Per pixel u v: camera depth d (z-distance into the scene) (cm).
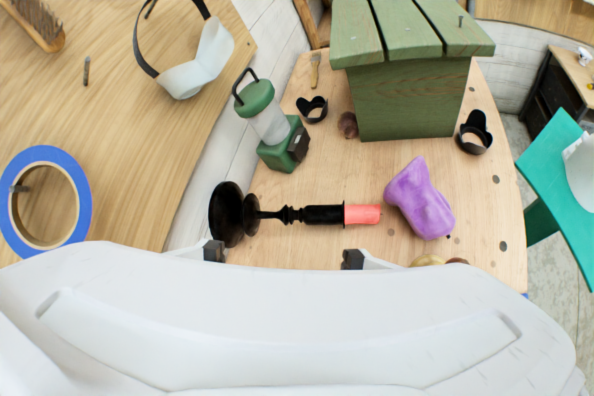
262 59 52.0
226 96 39.4
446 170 31.8
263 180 50.2
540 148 24.9
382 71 26.9
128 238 23.7
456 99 26.1
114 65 19.1
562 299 41.9
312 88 57.0
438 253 27.4
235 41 39.2
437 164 33.1
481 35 15.2
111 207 21.4
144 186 25.9
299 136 43.5
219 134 41.6
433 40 18.2
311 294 5.9
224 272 6.6
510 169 25.1
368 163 39.9
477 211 26.4
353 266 11.0
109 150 20.6
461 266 7.2
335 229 37.3
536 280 57.3
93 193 19.0
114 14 16.7
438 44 17.7
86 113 17.0
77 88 15.3
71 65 13.8
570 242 15.7
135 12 19.4
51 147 11.4
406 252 30.0
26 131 10.3
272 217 38.2
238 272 6.7
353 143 43.5
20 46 7.1
